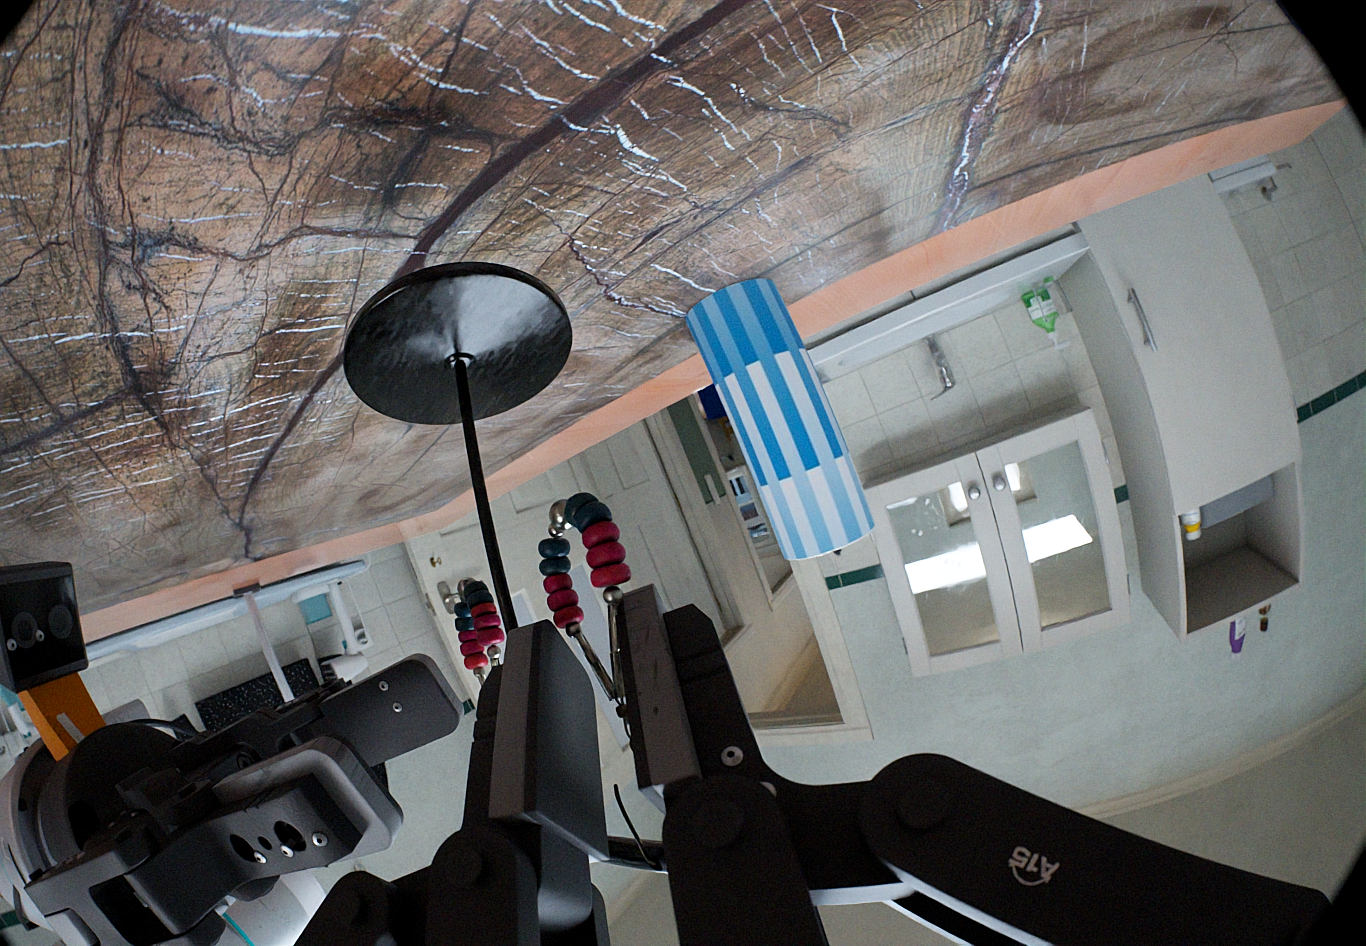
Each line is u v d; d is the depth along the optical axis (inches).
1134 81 3.93
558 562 3.23
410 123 3.69
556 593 3.18
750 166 6.94
